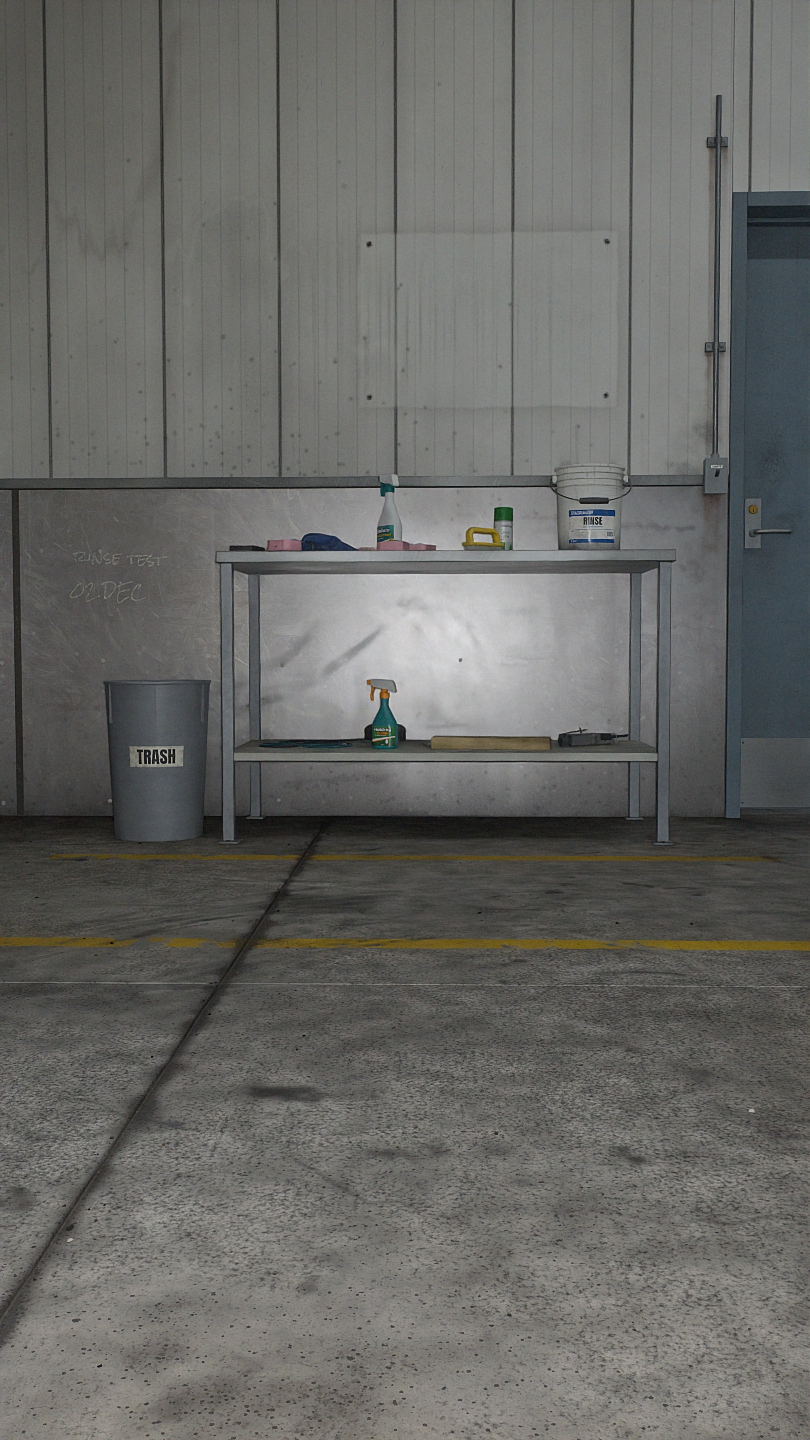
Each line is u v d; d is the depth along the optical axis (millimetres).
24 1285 1242
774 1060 1901
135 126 4587
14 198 4613
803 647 4775
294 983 2347
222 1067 1873
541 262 4570
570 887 3287
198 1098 1743
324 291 4597
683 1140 1592
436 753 4028
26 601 4685
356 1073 1845
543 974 2407
